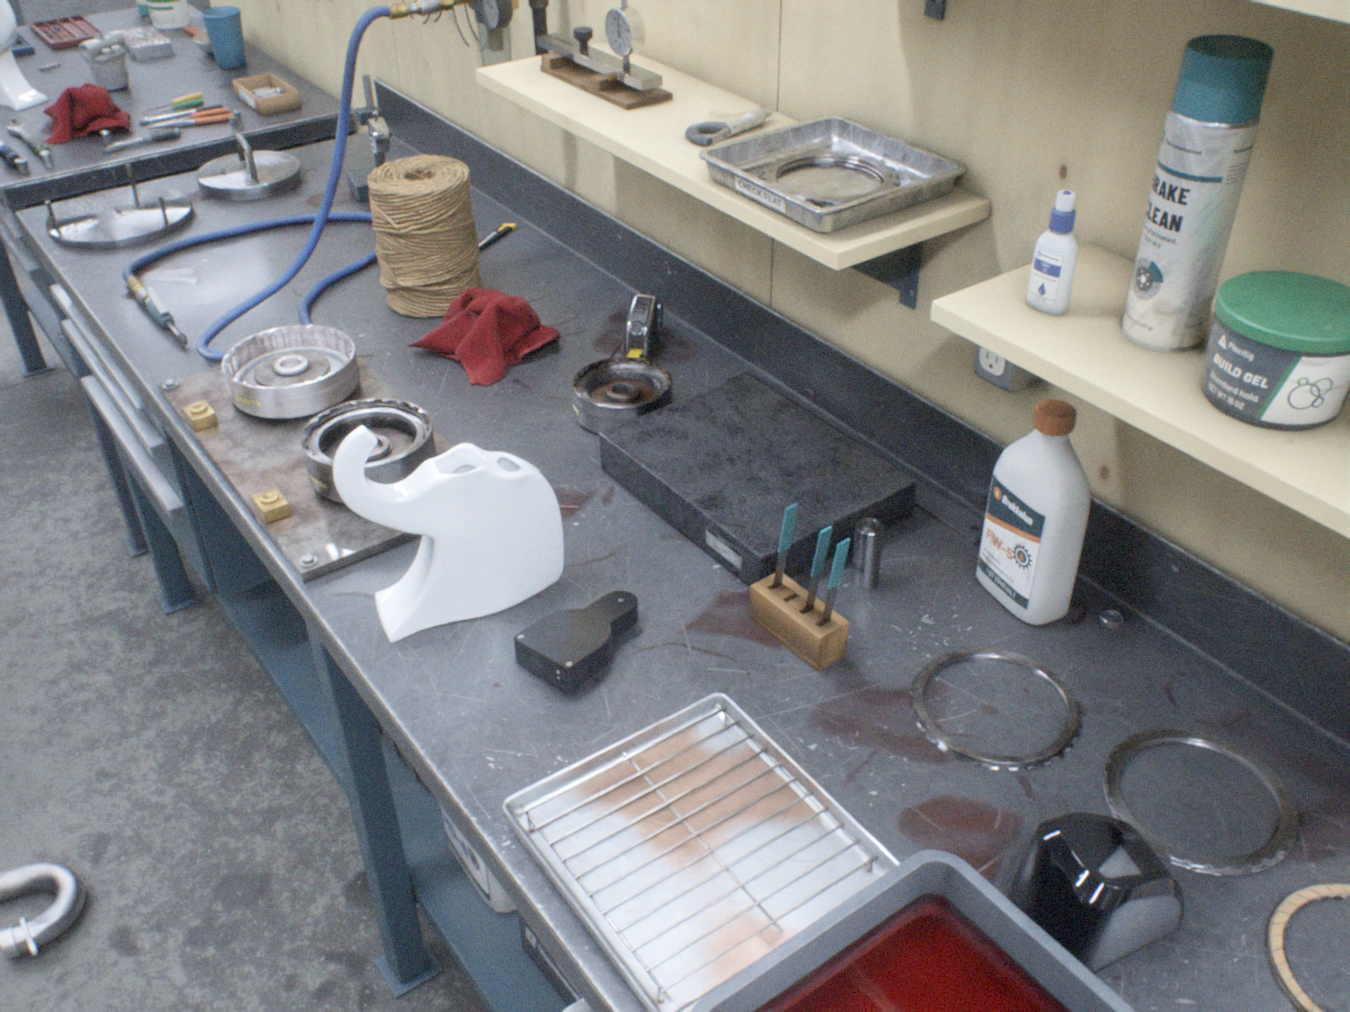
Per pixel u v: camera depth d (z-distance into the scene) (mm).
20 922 2001
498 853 1083
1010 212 1291
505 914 1837
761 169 1372
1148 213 1008
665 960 969
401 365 1769
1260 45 935
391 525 1251
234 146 2543
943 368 1454
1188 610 1271
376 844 1781
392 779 2048
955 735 1189
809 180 1345
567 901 1032
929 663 1257
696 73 1642
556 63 1654
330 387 1622
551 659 1226
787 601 1290
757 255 1672
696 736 1186
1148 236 1011
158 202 2213
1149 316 1035
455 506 1256
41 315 3342
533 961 1767
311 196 2268
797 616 1260
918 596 1353
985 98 1265
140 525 2843
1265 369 921
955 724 1200
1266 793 1128
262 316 1894
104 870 2154
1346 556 1114
